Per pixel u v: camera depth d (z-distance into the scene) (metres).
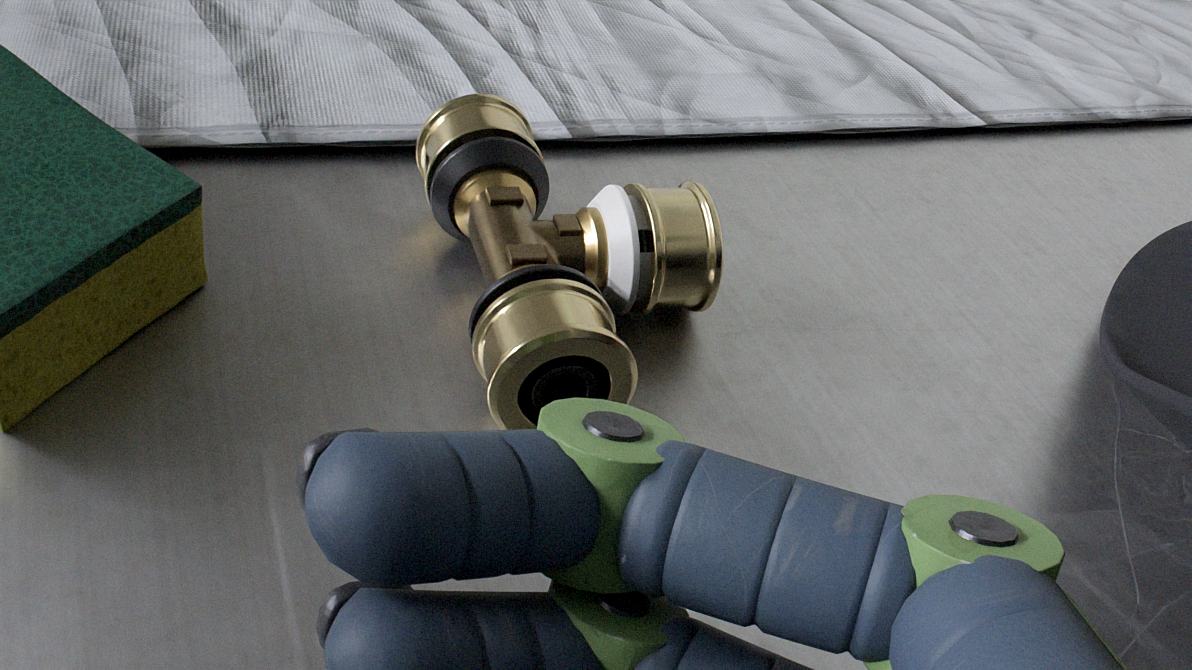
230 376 0.179
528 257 0.206
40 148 0.175
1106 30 0.460
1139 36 0.465
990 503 0.115
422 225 0.237
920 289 0.273
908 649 0.095
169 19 0.267
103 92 0.230
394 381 0.194
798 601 0.101
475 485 0.094
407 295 0.216
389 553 0.087
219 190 0.222
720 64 0.340
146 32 0.257
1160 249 0.312
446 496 0.091
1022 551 0.105
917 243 0.291
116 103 0.229
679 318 0.238
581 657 0.098
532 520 0.097
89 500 0.143
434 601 0.093
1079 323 0.278
